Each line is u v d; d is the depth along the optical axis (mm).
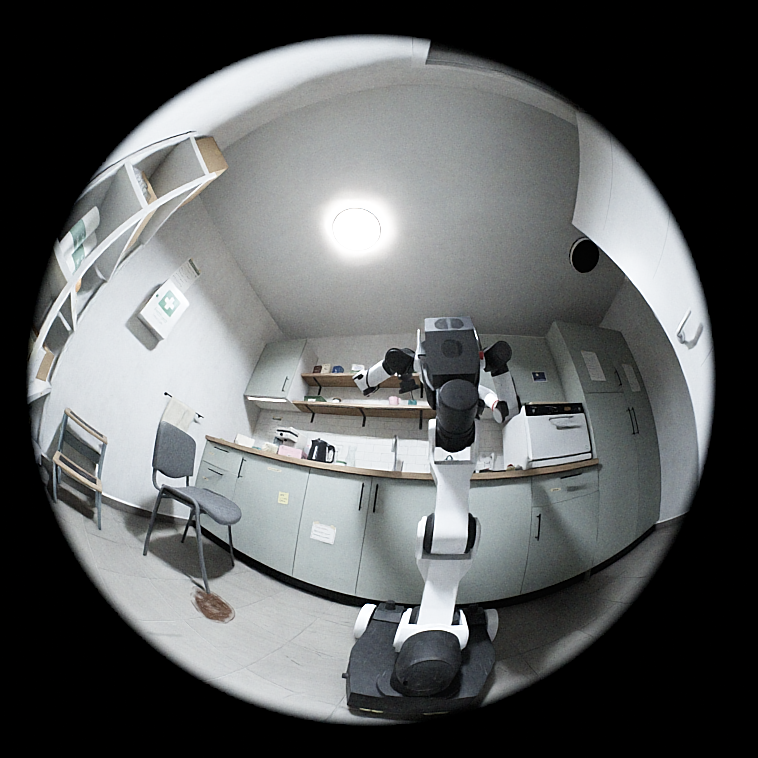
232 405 1893
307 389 2290
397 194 1172
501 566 708
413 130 698
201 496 860
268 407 2240
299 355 2144
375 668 179
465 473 606
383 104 524
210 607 335
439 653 154
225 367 1803
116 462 617
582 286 1310
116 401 697
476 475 1017
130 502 634
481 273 1621
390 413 1876
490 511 905
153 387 1033
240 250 1640
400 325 2371
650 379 736
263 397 2001
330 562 915
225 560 875
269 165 937
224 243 1540
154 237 776
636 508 423
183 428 1252
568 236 990
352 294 2080
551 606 349
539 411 1131
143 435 907
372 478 1167
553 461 948
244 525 1087
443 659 132
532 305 1741
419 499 1038
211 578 575
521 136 465
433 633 241
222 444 1463
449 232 1369
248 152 786
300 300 2210
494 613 388
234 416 1914
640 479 519
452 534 490
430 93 379
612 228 322
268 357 2243
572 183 571
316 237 1553
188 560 613
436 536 500
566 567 524
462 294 1867
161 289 934
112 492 501
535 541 720
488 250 1411
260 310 2260
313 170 1023
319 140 799
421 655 159
